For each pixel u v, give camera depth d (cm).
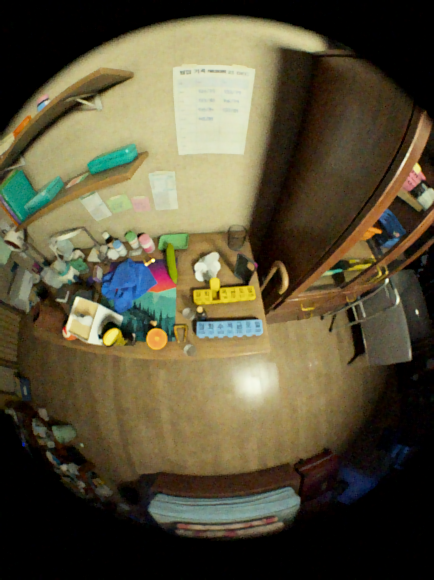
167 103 22.6
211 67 13.7
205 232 73.4
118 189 44.8
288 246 53.3
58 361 92.5
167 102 22.3
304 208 39.6
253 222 69.7
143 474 49.9
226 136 34.4
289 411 90.2
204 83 18.4
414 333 62.7
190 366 108.6
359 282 52.7
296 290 50.6
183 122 28.9
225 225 70.3
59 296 51.4
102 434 66.3
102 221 56.1
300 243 44.9
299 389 98.9
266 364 110.2
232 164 43.6
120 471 44.8
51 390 72.8
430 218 14.0
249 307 56.6
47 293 54.3
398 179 10.5
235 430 84.0
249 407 93.7
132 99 18.3
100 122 20.7
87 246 67.9
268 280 67.4
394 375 87.7
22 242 31.3
